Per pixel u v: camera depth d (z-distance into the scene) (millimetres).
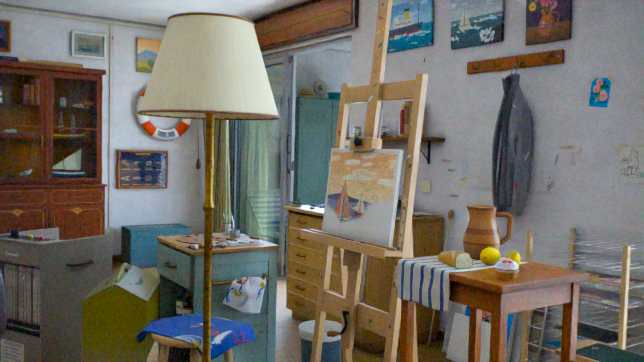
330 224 2669
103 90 6142
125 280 2412
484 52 3637
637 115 2876
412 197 2343
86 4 5542
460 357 3525
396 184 2341
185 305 2950
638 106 2872
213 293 2679
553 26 3222
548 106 3276
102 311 2311
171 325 2220
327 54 7593
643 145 2852
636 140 2881
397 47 4256
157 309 2660
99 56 6094
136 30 6286
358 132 4441
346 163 2617
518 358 3286
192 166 6711
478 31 3645
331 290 3912
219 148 6463
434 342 3913
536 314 3291
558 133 3227
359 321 2510
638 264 2880
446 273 1829
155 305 2594
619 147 2948
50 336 2889
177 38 1744
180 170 6638
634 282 2726
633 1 2887
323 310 2726
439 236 3903
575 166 3147
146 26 6323
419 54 4100
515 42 3450
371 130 2526
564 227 3203
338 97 7337
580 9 3115
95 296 2300
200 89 1689
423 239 3827
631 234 2906
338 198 2640
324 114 7092
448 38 3878
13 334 2942
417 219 3776
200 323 2274
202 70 1702
